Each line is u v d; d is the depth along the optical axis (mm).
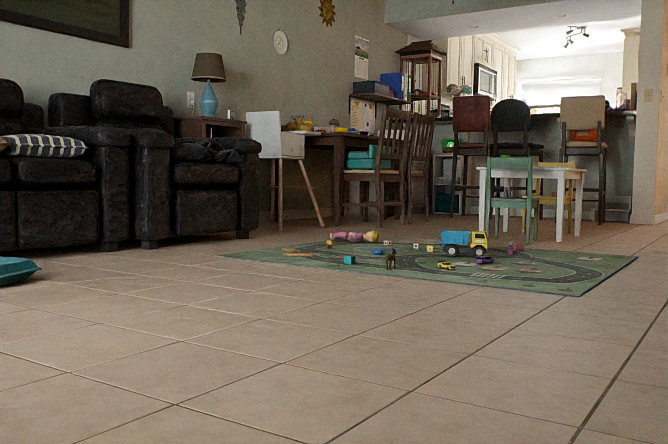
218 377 1258
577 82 10515
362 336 1600
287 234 4345
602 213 6063
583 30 8777
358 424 1036
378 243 3794
